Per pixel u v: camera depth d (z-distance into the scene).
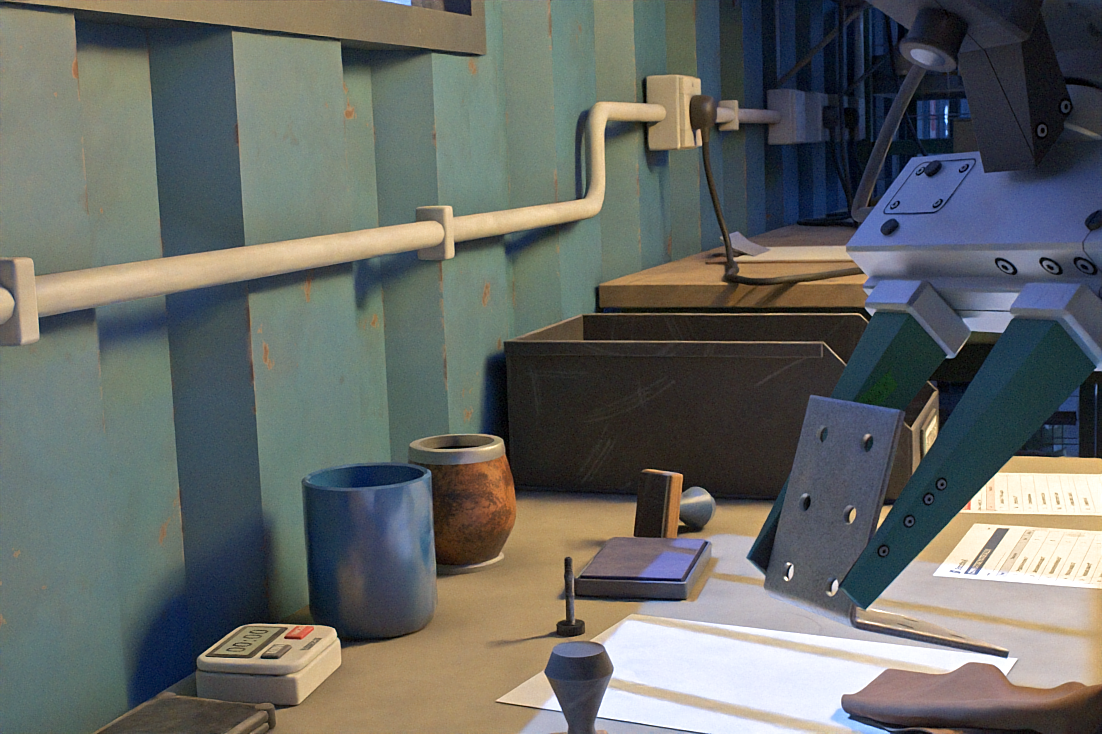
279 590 1.006
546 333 1.423
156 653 0.938
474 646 0.931
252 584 0.987
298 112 1.023
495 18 1.448
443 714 0.819
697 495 1.182
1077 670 0.847
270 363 0.992
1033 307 0.421
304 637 0.884
